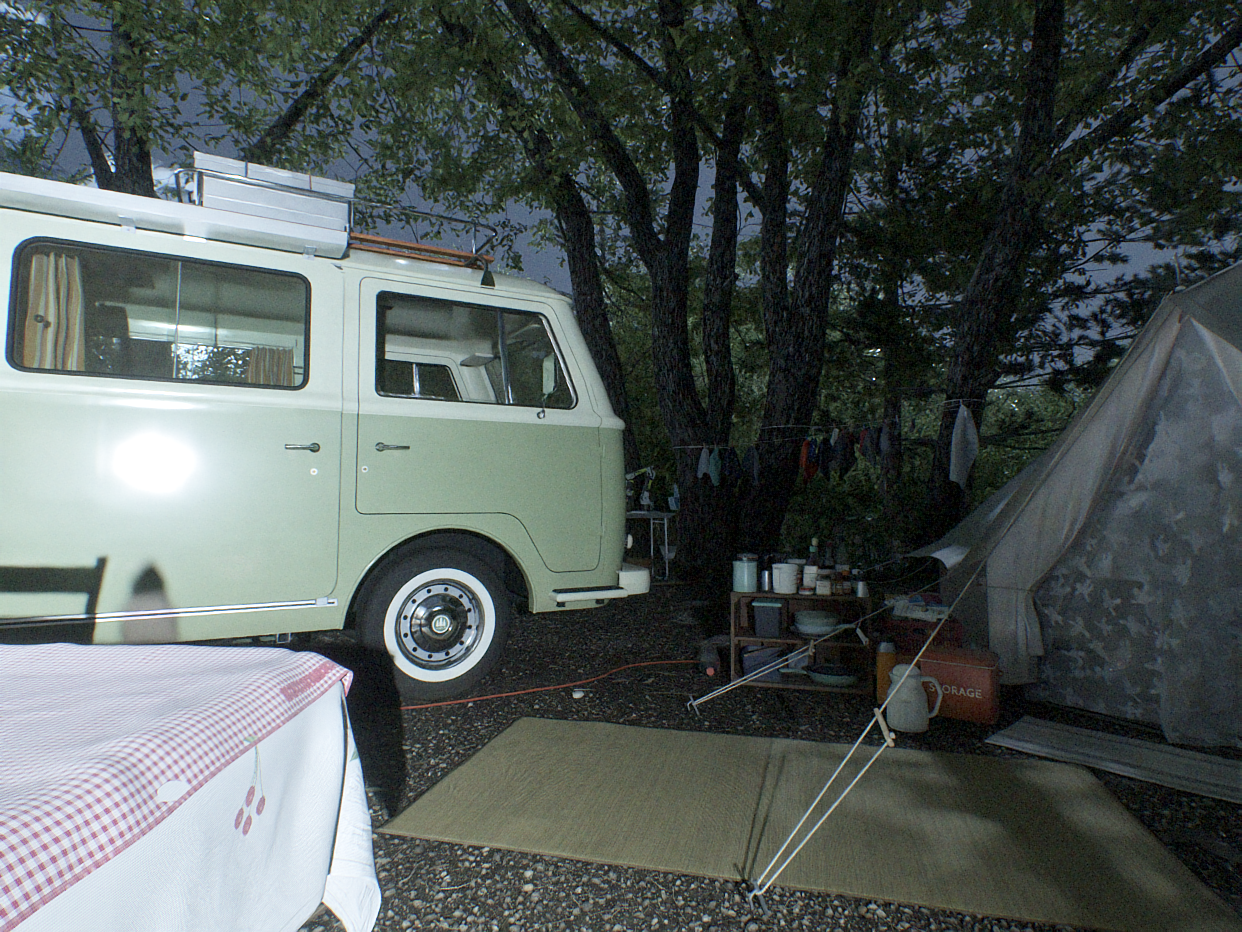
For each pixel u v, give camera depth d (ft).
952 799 6.749
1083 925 4.780
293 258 8.985
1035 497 10.050
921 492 43.203
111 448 7.840
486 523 10.093
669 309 26.161
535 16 23.890
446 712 9.417
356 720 9.062
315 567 8.802
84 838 1.222
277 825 1.869
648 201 26.262
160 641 8.249
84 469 7.711
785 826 6.181
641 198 26.071
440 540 11.164
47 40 18.001
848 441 23.488
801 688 10.575
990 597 10.554
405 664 9.717
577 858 5.619
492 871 5.486
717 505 24.783
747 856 5.665
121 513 7.850
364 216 26.203
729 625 15.795
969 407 22.901
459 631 10.173
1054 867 5.524
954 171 26.904
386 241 10.429
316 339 9.000
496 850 5.805
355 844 2.293
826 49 22.658
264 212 9.759
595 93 25.785
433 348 15.106
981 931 4.785
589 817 6.331
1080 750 8.033
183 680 2.094
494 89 29.204
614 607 18.220
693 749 8.031
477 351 15.084
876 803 6.652
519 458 10.391
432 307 12.713
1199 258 36.745
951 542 13.352
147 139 23.711
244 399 8.477
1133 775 7.332
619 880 5.339
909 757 7.824
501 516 10.206
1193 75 16.515
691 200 26.546
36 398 7.550
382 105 38.559
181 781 1.488
